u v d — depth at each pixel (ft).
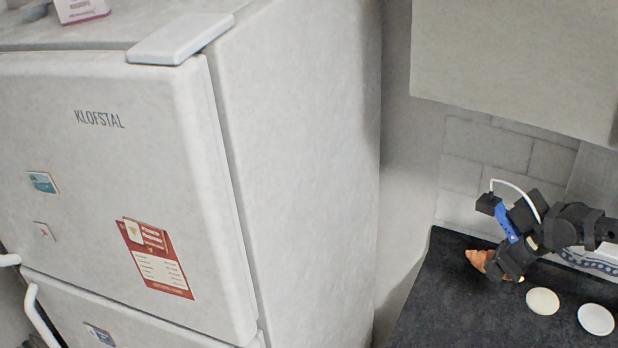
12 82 1.912
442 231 4.299
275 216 2.576
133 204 2.226
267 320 2.928
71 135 2.033
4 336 6.823
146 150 1.913
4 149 2.341
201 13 1.748
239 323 2.633
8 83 1.928
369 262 4.574
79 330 3.758
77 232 2.645
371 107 3.353
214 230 2.139
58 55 1.813
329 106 2.728
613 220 2.640
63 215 2.576
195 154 1.839
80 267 2.946
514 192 3.728
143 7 2.043
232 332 2.701
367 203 3.961
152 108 1.725
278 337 3.139
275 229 2.625
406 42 3.220
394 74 3.458
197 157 1.852
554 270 4.015
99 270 2.861
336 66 2.633
